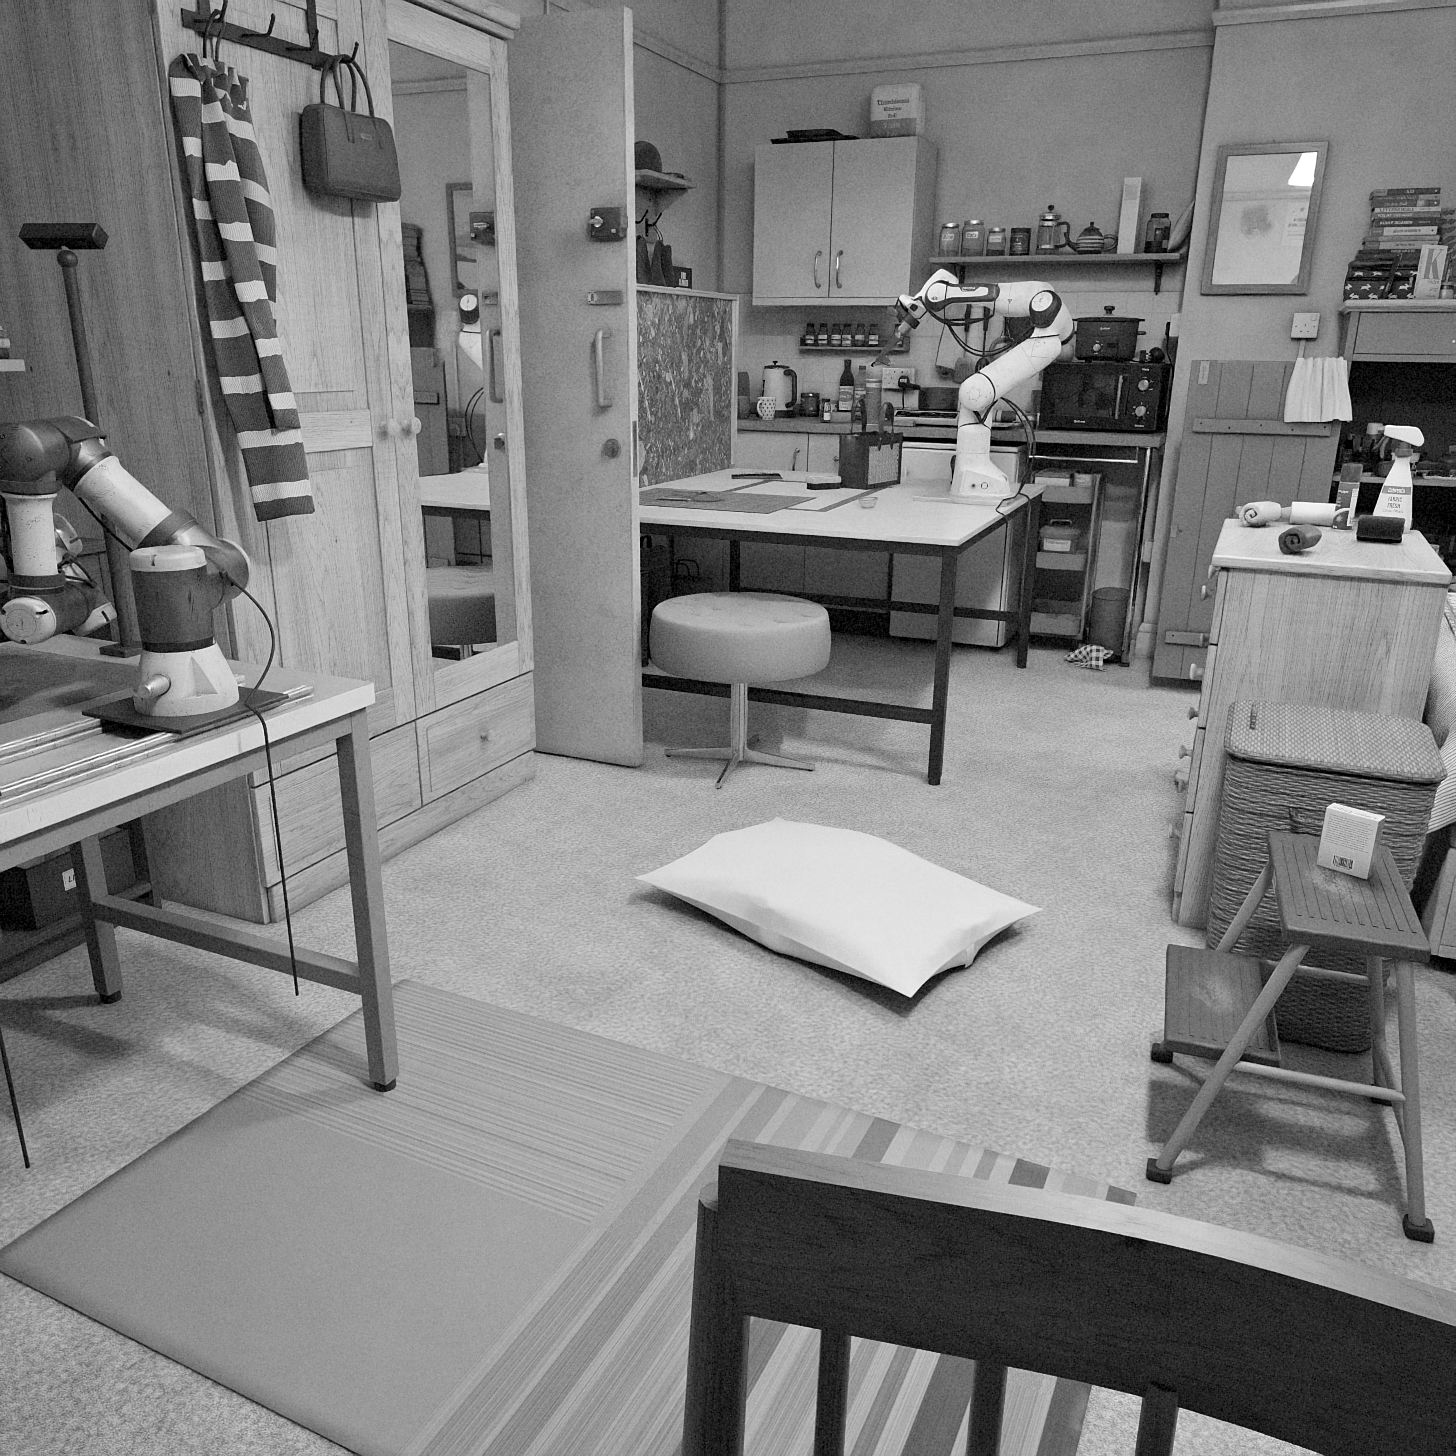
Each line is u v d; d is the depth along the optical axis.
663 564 4.999
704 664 3.230
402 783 2.882
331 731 1.736
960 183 4.932
